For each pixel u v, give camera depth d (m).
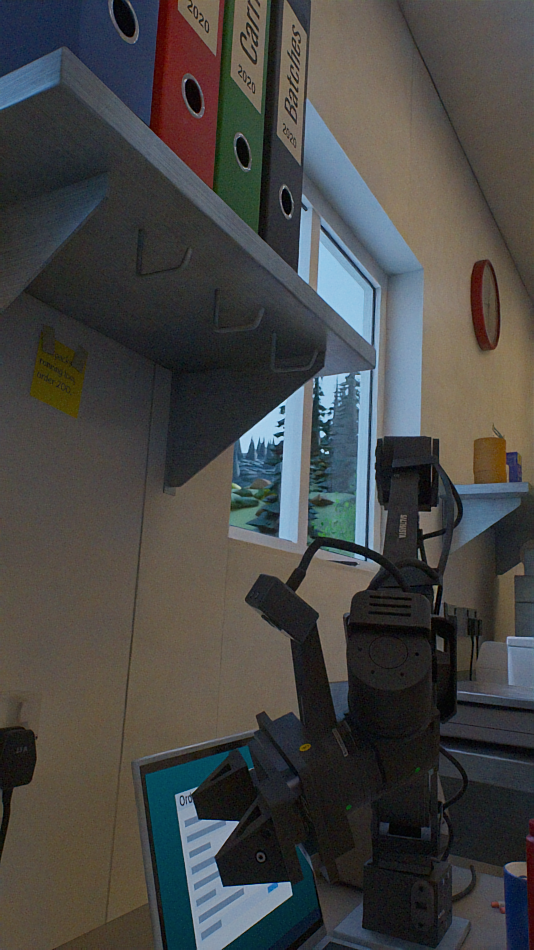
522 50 2.195
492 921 0.994
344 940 0.894
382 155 1.909
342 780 0.475
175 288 0.799
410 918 0.891
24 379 0.834
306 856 0.463
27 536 0.828
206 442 1.032
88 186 0.608
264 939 0.749
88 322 0.911
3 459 0.804
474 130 2.541
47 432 0.860
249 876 0.430
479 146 2.621
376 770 0.482
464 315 2.596
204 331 0.913
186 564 1.087
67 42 0.536
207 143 0.661
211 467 1.155
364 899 0.919
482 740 1.343
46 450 0.857
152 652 1.011
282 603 0.480
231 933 0.702
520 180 2.801
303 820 0.473
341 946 0.841
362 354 0.967
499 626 2.866
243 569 1.227
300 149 0.829
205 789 0.517
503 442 2.211
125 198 0.635
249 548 1.247
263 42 0.761
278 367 0.890
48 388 0.862
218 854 0.436
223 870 0.434
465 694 1.362
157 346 0.975
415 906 0.879
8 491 0.808
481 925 0.977
